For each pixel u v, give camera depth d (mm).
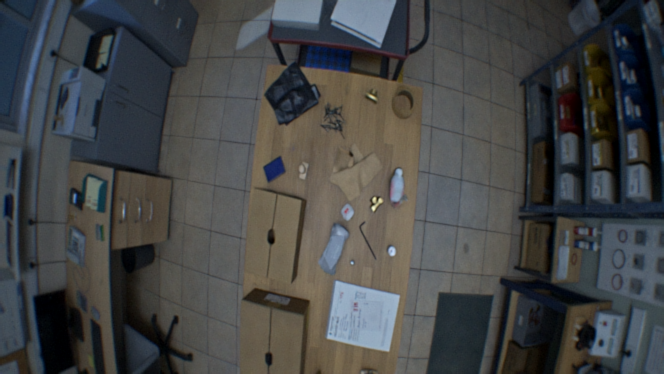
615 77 783
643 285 687
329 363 985
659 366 448
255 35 1867
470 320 1789
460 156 1831
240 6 1878
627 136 739
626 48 731
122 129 1311
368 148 1010
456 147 1833
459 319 1791
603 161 938
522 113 1841
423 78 1850
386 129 1012
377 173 997
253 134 1842
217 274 1812
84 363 1045
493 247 1809
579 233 1242
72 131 878
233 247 1818
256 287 995
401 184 942
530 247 1658
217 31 1872
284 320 838
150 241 1539
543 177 1545
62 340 857
